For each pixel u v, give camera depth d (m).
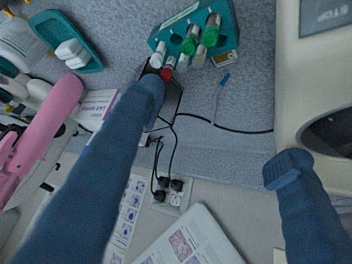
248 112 0.265
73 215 0.055
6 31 0.201
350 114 0.115
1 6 0.176
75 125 0.460
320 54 0.082
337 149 0.134
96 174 0.069
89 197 0.061
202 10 0.127
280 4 0.089
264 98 0.226
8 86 0.331
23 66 0.218
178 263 0.354
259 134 0.320
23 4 0.195
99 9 0.174
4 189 0.226
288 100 0.115
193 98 0.272
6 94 0.349
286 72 0.098
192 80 0.234
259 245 0.321
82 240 0.052
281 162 0.163
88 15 0.184
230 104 0.259
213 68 0.203
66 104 0.285
